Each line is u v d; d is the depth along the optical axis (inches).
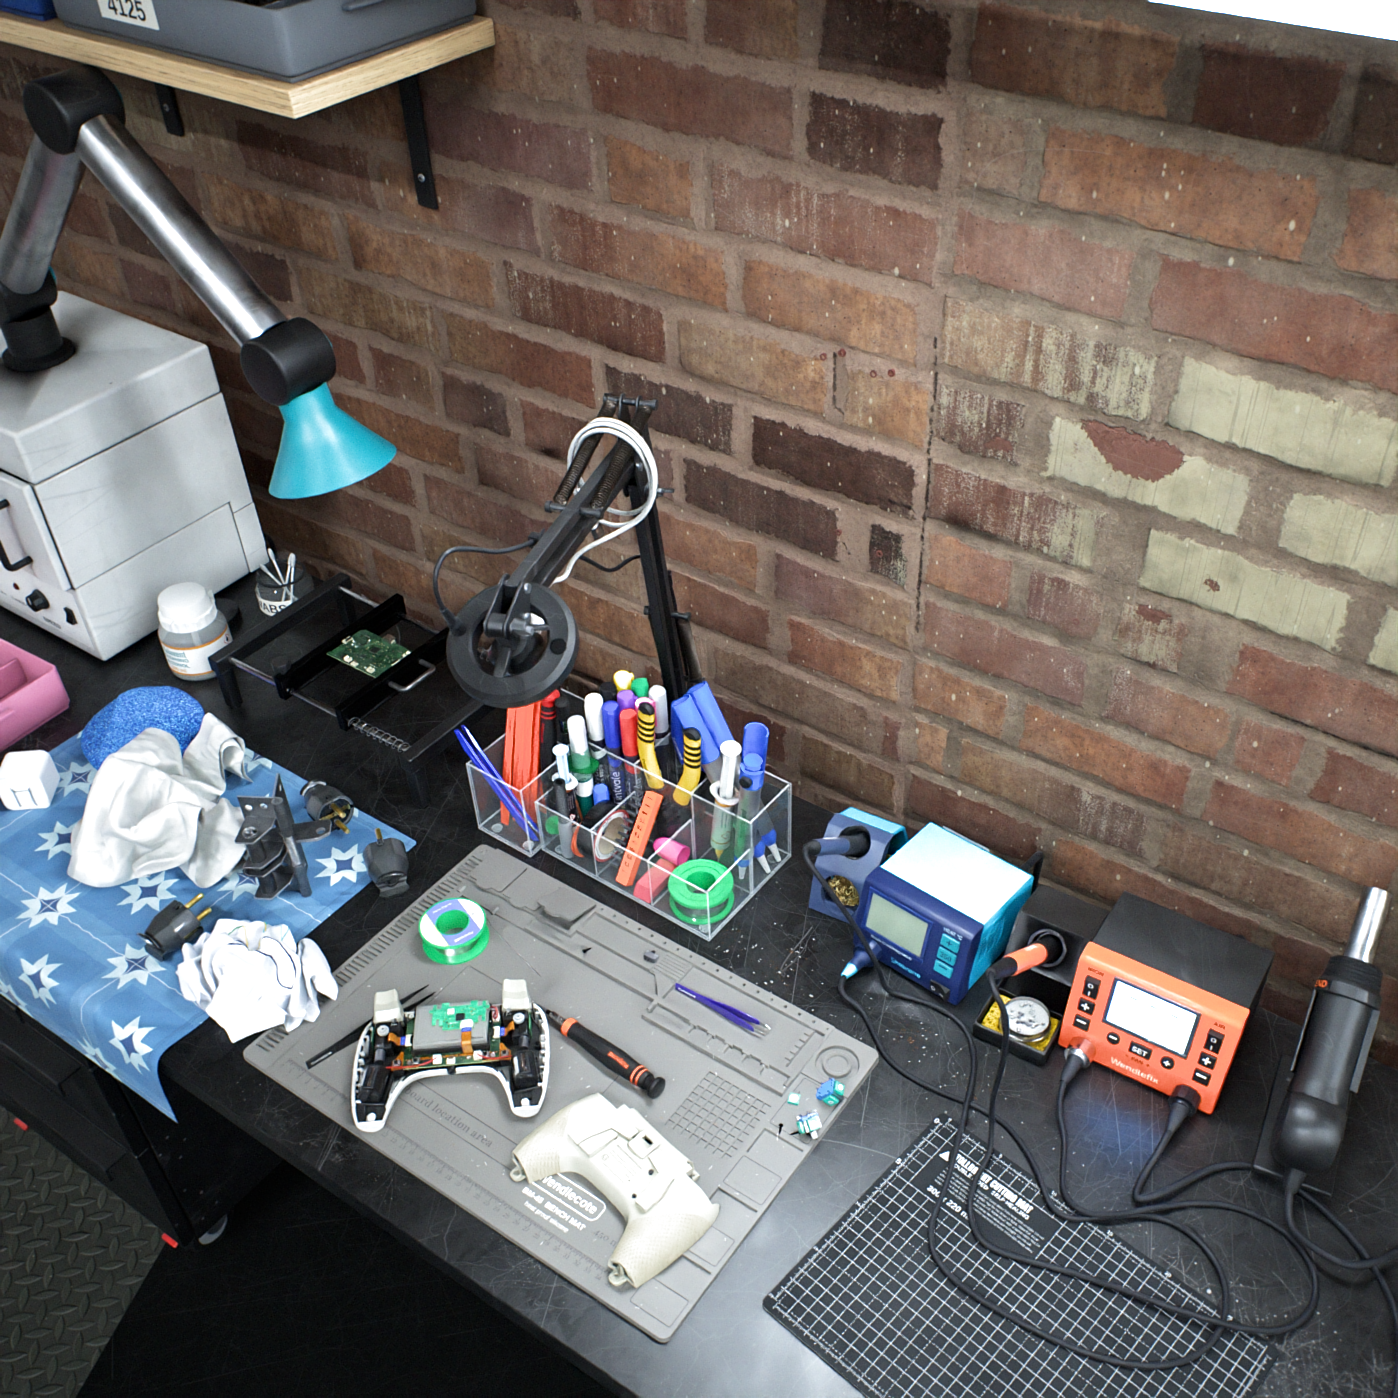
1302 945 53.41
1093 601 49.98
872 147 45.03
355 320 64.44
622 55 48.49
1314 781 49.03
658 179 50.43
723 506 57.74
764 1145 45.29
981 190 43.81
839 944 51.52
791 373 51.95
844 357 50.29
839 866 51.48
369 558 74.80
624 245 53.02
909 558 53.76
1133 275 42.61
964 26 41.32
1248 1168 44.49
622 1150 44.13
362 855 53.61
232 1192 71.64
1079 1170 44.63
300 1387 69.31
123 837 52.32
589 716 52.92
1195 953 46.02
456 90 53.57
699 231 50.80
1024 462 48.51
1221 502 45.09
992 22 40.73
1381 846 48.91
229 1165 70.66
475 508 67.23
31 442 56.86
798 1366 40.09
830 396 51.60
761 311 51.20
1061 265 43.72
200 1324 71.70
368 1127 45.33
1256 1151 44.47
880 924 49.83
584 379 58.24
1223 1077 44.79
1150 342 43.50
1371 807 48.30
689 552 60.45
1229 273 40.92
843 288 48.68
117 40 48.87
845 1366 39.96
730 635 61.99
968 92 42.35
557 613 39.08
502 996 49.72
